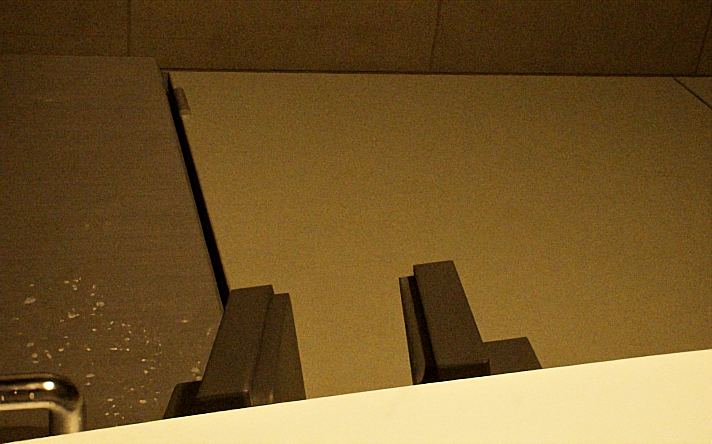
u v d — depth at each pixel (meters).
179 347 0.690
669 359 0.074
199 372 0.670
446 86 1.148
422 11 1.280
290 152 0.974
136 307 0.722
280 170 0.942
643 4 1.342
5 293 0.721
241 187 0.908
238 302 0.142
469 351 0.114
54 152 0.899
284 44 1.260
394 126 1.046
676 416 0.065
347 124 1.039
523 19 1.314
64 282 0.739
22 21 1.181
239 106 1.048
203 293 0.744
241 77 1.110
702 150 1.073
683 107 1.166
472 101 1.120
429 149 1.010
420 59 1.307
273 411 0.074
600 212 0.937
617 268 0.858
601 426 0.065
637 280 0.845
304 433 0.069
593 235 0.900
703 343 0.779
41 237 0.785
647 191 0.982
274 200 0.894
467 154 1.009
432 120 1.068
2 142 0.905
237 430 0.071
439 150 1.010
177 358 0.680
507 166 0.996
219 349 0.125
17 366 0.658
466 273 0.827
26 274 0.742
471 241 0.870
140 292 0.738
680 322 0.800
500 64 1.334
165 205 0.843
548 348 0.753
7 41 1.187
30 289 0.728
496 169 0.988
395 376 0.708
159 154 0.916
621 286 0.835
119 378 0.657
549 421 0.066
